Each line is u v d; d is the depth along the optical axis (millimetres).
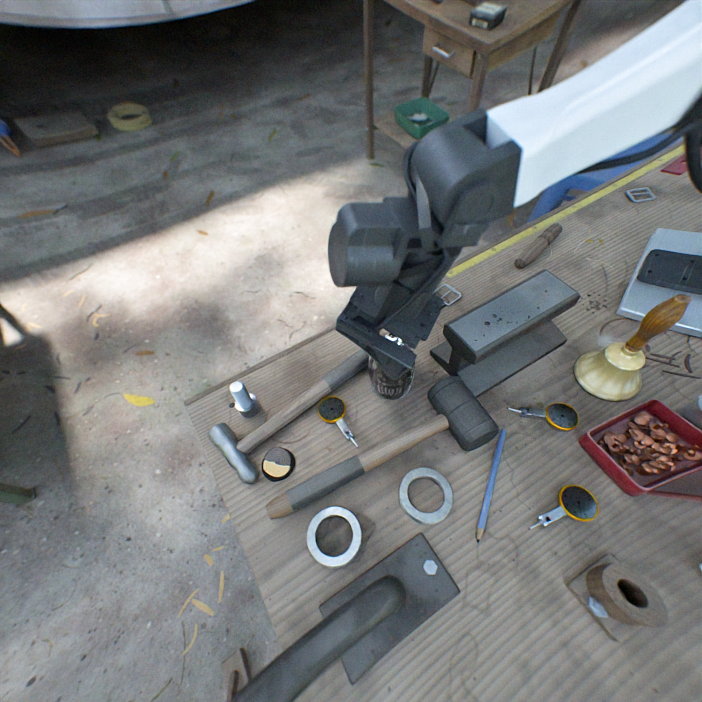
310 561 472
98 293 1926
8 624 1220
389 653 422
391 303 415
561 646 421
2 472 1456
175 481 1384
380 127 2232
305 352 642
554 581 447
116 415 1546
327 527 491
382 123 2245
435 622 433
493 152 298
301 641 334
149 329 1780
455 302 679
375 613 337
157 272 1985
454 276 713
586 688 409
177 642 1138
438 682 409
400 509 497
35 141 2614
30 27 3416
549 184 334
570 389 574
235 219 2184
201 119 2820
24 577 1271
